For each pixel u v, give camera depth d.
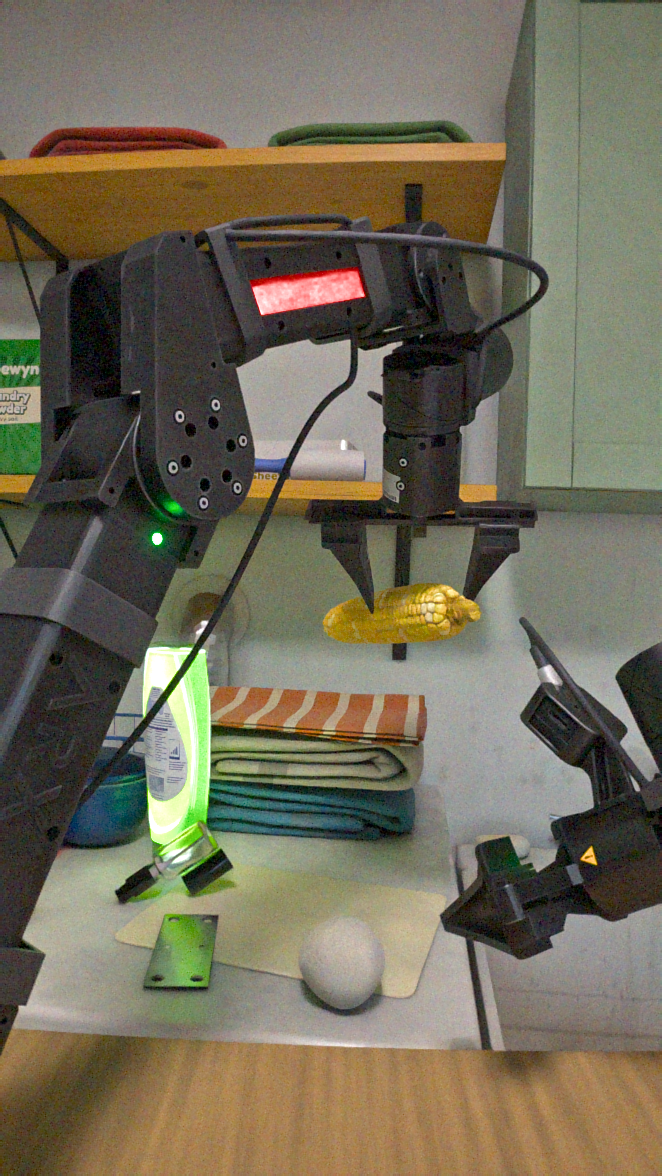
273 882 0.778
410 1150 0.369
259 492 1.003
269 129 1.297
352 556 0.566
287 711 1.024
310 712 1.023
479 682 1.272
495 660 1.268
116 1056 0.436
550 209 0.938
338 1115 0.394
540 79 0.936
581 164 0.940
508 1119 0.393
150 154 1.013
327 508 0.575
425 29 1.265
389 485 0.546
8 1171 0.342
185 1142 0.369
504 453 1.156
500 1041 0.708
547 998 1.134
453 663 1.276
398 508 0.548
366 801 0.924
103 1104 0.394
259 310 0.363
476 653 1.271
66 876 0.774
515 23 1.248
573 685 0.380
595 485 0.937
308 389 1.296
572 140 0.933
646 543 1.239
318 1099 0.406
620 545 1.244
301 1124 0.386
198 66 1.309
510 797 1.268
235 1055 0.443
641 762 1.074
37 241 1.247
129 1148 0.362
